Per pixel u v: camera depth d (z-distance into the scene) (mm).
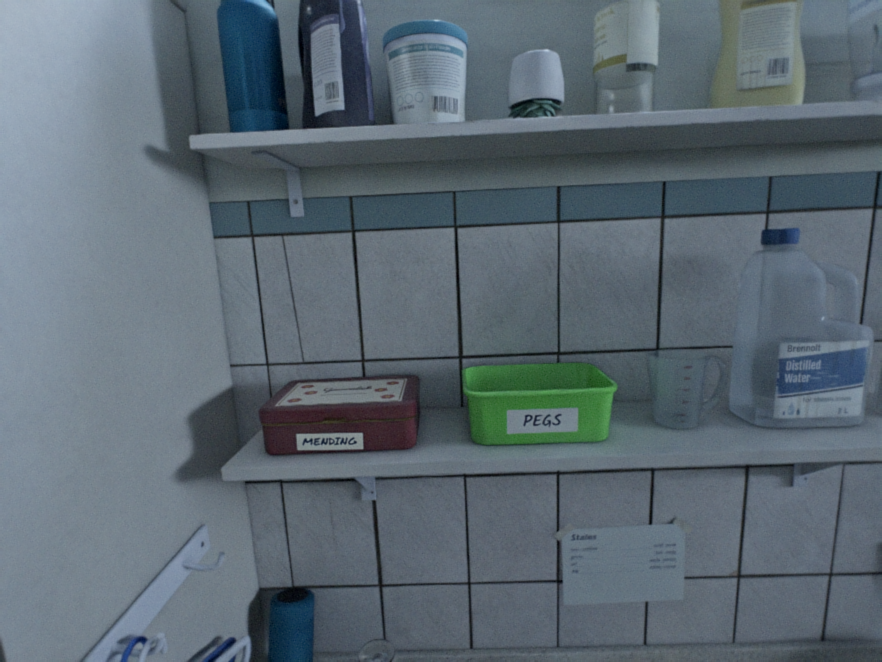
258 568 849
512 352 769
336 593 855
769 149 705
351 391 676
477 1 676
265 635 874
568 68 689
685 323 755
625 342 762
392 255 743
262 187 728
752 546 824
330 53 563
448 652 862
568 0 673
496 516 822
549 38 683
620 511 816
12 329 398
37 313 422
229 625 742
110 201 518
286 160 661
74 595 450
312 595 823
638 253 736
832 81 686
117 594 506
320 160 672
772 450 578
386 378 734
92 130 496
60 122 456
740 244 731
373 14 681
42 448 422
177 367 631
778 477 800
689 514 815
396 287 752
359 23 572
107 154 517
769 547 824
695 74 688
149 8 601
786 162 708
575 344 763
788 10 569
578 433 618
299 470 593
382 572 847
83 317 474
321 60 571
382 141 569
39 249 427
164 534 589
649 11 585
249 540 822
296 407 614
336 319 763
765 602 844
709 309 750
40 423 421
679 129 575
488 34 683
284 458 615
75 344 463
